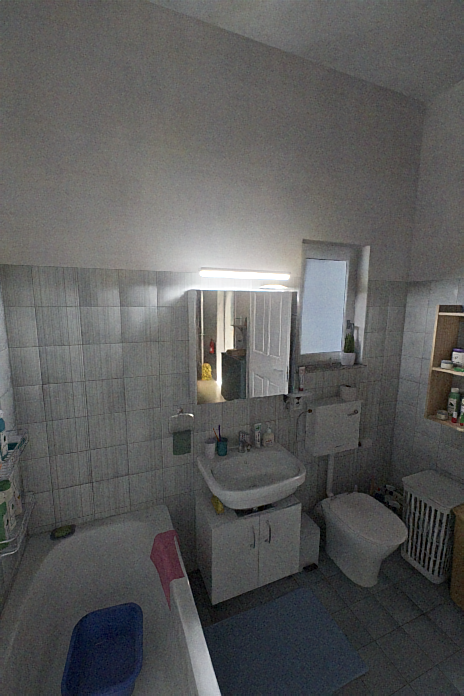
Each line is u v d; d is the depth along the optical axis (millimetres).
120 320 1639
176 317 1751
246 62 1692
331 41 1697
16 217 1407
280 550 1874
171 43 1539
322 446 2126
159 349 1741
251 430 2058
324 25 1599
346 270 2307
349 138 2013
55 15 1352
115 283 1603
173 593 1343
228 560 1736
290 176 1894
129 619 1524
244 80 1702
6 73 1319
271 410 2095
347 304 2334
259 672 1480
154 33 1505
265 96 1760
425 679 1465
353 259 2291
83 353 1594
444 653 1574
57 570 1558
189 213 1697
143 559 1729
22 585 1344
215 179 1723
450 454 2172
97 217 1531
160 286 1691
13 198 1392
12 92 1336
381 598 1865
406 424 2488
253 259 1884
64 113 1417
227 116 1696
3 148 1353
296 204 1939
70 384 1593
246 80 1706
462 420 1913
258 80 1731
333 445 2163
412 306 2384
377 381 2438
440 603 1836
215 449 1976
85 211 1507
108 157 1510
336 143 1982
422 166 2257
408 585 1952
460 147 2012
